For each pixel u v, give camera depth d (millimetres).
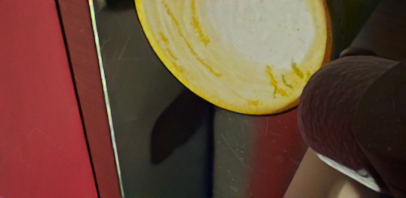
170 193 357
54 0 228
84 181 301
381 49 266
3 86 220
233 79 188
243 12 168
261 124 347
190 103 334
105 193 307
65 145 272
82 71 245
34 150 252
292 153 347
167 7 185
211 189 424
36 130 248
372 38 265
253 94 187
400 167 71
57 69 246
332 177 272
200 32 184
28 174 255
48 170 267
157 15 190
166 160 333
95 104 256
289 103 180
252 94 187
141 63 265
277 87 179
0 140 229
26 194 259
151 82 280
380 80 85
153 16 191
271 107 186
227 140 376
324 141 94
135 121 280
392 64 90
